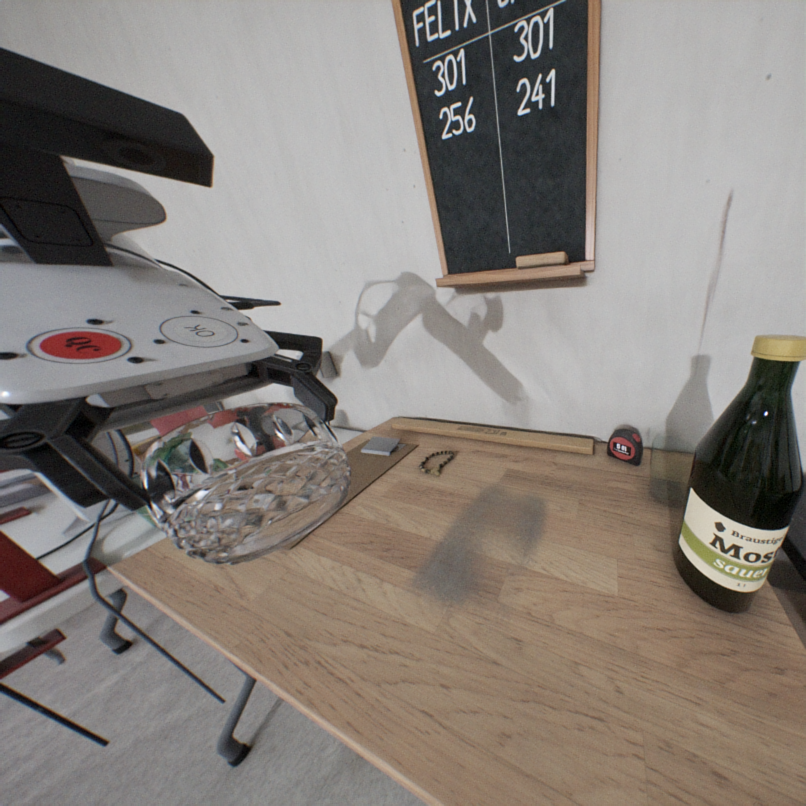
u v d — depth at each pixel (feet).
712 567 0.756
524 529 1.121
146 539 1.438
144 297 0.493
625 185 1.243
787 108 0.995
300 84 1.553
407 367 2.172
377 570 0.973
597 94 1.123
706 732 0.576
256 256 2.240
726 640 0.728
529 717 0.609
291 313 2.381
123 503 0.375
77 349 0.402
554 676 0.674
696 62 1.024
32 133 0.341
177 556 1.072
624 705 0.620
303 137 1.678
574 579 0.908
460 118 1.332
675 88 1.069
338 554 1.046
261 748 2.026
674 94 1.076
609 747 0.563
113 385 0.412
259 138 1.785
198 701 2.293
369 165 1.609
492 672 0.687
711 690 0.637
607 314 1.496
